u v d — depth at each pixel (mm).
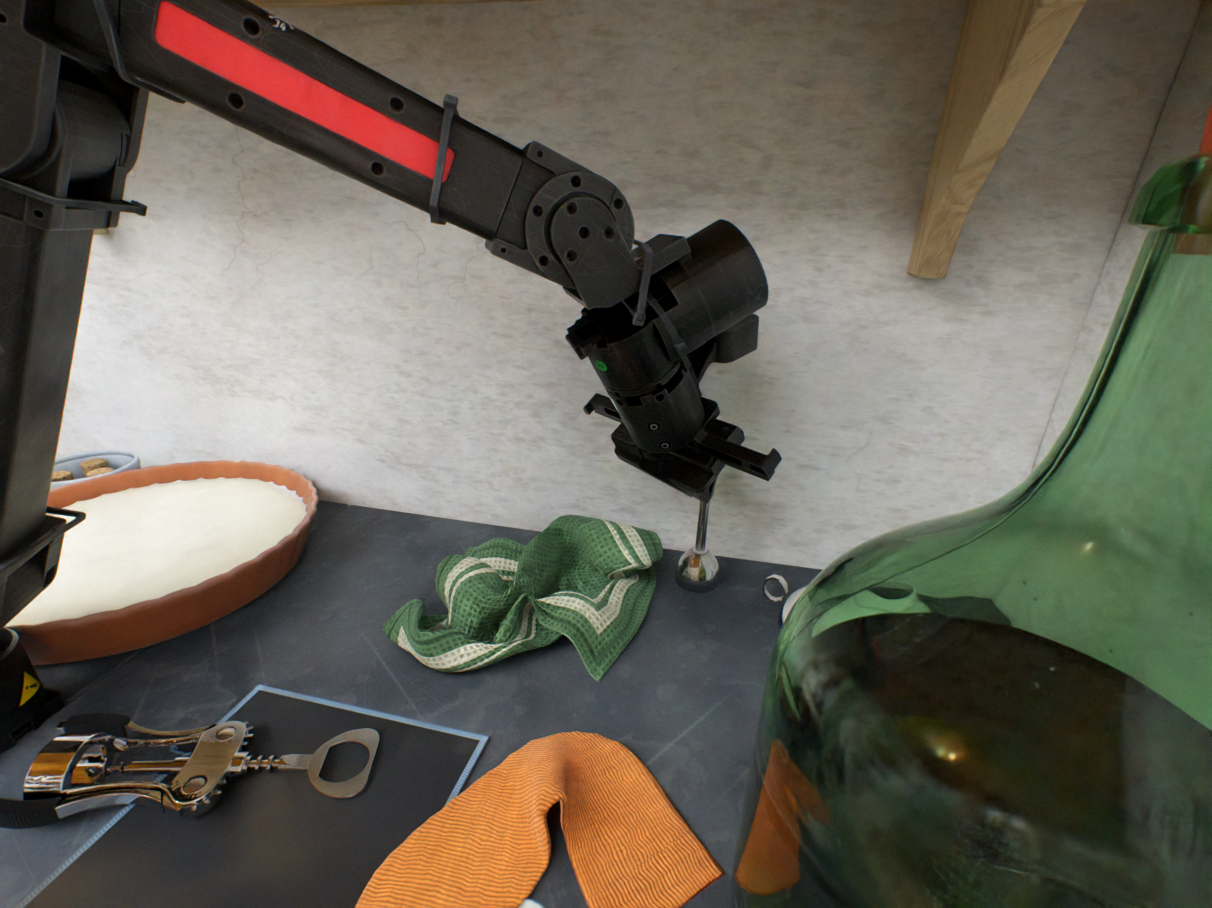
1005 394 470
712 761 358
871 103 413
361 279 548
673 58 427
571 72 445
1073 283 430
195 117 522
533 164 297
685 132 445
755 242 465
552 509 604
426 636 400
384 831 307
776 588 530
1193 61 362
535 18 437
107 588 439
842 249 454
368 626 464
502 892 281
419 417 595
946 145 385
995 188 417
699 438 412
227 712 380
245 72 252
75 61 273
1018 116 323
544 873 294
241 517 545
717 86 428
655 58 430
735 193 454
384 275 542
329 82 259
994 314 449
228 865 290
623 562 490
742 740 374
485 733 372
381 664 426
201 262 578
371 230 528
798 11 401
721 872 293
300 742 357
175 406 657
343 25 467
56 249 271
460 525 618
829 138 426
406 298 546
